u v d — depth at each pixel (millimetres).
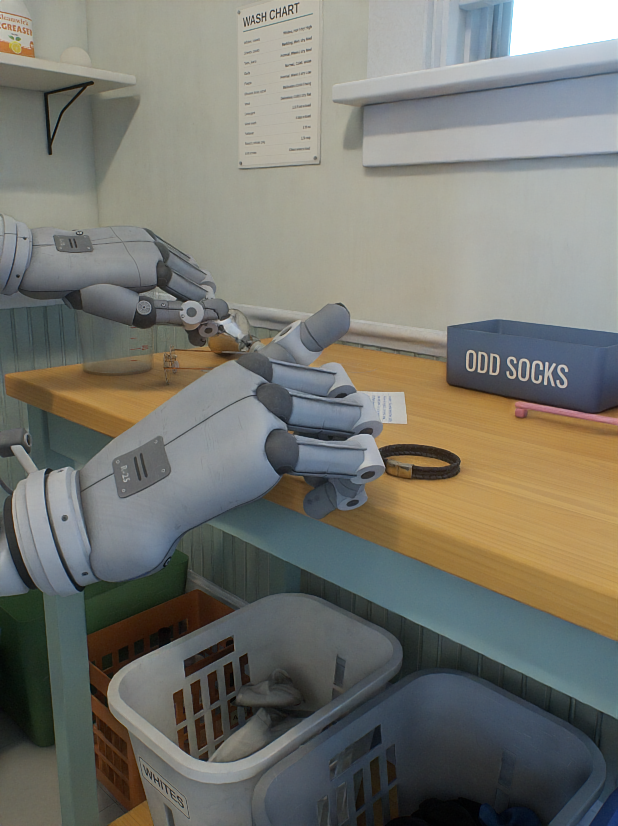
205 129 1505
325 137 1281
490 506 558
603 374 819
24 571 475
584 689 486
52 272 798
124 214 1771
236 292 1523
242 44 1382
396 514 542
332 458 486
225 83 1439
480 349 922
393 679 1380
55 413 916
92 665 1403
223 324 1120
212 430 476
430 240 1162
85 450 935
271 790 903
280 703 1227
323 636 1327
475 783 1115
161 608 1629
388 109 1156
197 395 499
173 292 859
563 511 551
